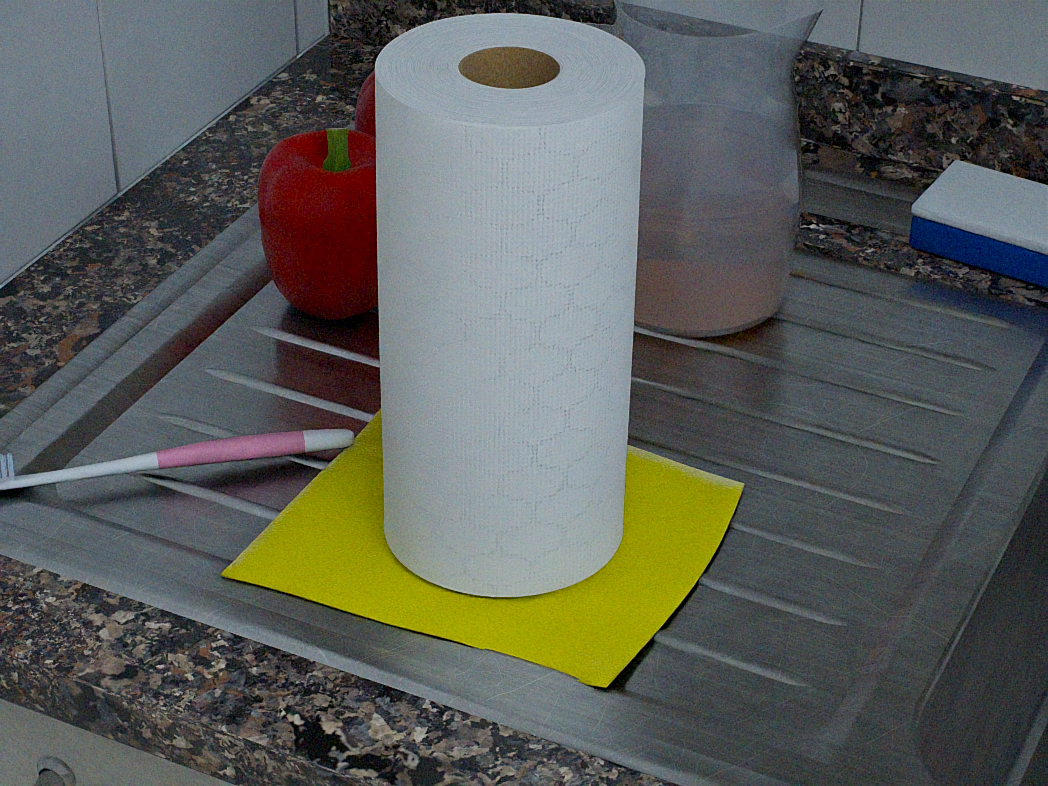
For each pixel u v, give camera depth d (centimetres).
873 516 108.8
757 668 99.6
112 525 107.1
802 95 136.8
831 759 94.3
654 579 104.3
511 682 98.1
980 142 133.2
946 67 133.1
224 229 129.7
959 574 104.3
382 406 102.4
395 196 94.7
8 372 117.8
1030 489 109.8
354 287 119.8
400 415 100.2
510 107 91.7
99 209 131.7
